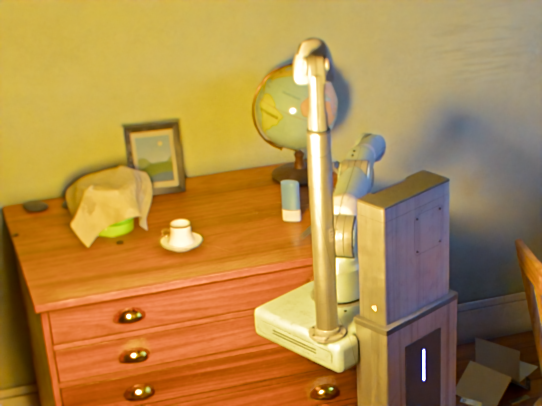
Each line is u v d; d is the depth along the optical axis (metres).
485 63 4.556
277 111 4.144
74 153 4.255
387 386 3.307
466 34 4.483
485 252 4.917
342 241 3.356
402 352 3.300
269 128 4.191
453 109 4.600
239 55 4.272
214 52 4.242
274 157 4.477
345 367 3.304
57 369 3.815
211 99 4.312
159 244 3.975
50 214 4.175
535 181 4.840
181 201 4.230
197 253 3.918
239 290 3.875
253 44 4.269
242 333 3.946
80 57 4.117
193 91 4.281
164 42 4.177
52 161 4.245
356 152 3.660
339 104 4.459
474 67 4.550
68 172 4.278
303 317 3.388
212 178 4.375
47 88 4.131
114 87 4.195
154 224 4.093
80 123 4.215
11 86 4.094
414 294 3.278
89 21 4.074
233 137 4.397
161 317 3.838
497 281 4.994
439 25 4.438
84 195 3.922
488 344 4.821
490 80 4.592
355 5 4.314
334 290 3.240
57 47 4.081
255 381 4.039
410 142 4.608
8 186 4.239
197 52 4.225
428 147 4.639
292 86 4.133
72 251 3.952
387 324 3.244
